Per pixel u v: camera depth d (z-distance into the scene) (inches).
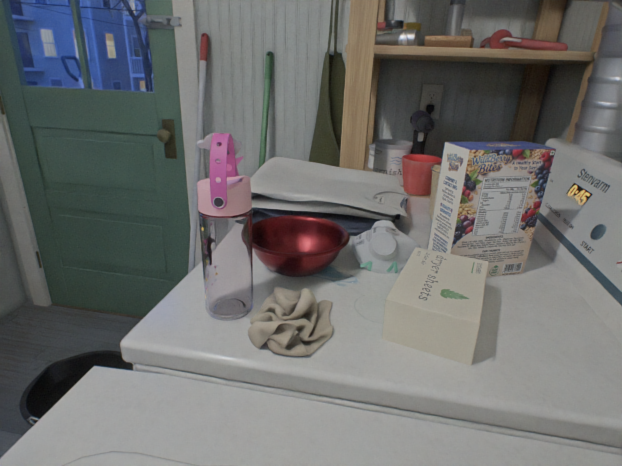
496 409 15.37
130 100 64.27
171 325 19.05
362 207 28.67
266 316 18.05
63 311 82.08
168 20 57.30
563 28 47.88
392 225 26.62
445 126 56.66
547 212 30.09
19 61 66.24
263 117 57.91
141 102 64.05
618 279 20.53
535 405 15.29
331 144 57.54
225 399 14.98
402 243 25.14
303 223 27.19
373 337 18.78
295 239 27.19
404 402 16.06
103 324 78.57
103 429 13.57
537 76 50.78
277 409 14.64
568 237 26.20
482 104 54.74
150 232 73.09
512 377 16.65
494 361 17.53
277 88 59.09
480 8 50.76
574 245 25.22
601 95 30.45
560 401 15.52
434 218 24.63
